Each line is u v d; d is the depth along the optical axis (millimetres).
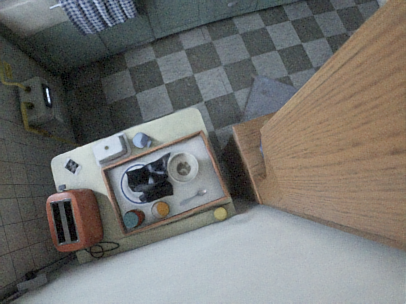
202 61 2032
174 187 1123
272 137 640
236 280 418
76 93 1994
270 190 843
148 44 2054
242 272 445
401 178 243
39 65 1677
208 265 553
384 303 222
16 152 1159
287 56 2043
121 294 522
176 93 1993
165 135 1187
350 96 286
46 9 1227
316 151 427
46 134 1384
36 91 1289
